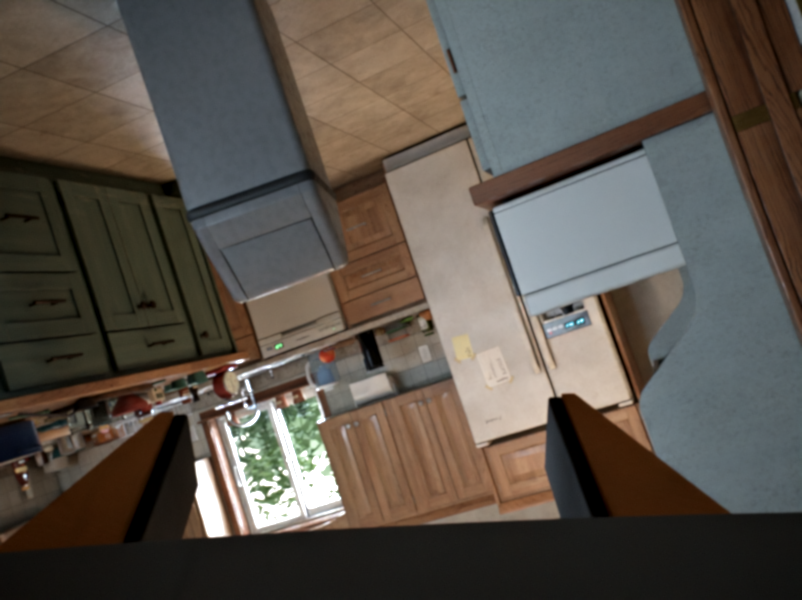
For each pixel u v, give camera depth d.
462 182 4.563
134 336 3.139
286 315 5.121
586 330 4.380
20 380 2.566
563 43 1.499
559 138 1.506
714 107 1.352
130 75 2.660
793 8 1.305
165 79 2.151
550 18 1.505
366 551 0.056
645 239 1.502
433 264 4.628
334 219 2.264
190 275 3.661
